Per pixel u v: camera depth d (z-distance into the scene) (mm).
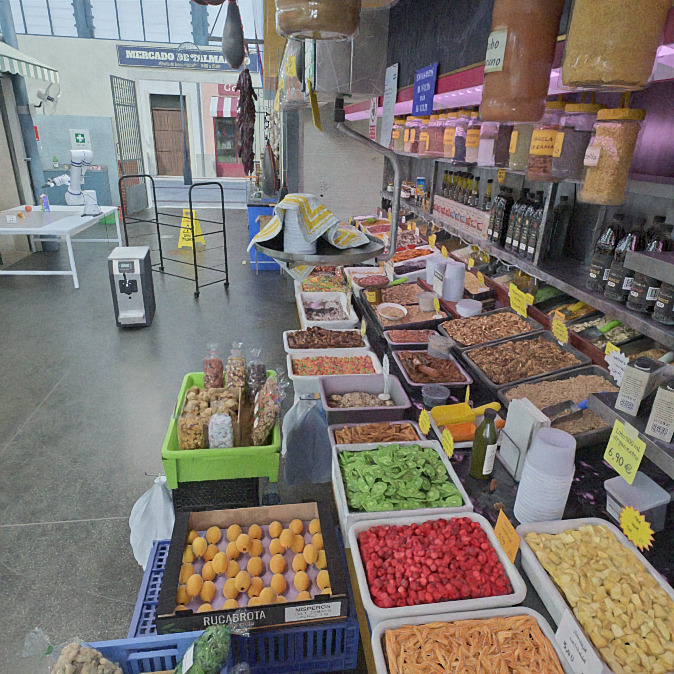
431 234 3906
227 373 2068
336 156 6103
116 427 3125
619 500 1174
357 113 3921
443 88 1911
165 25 10558
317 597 1028
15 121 6711
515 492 1364
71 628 1866
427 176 4614
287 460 2317
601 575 982
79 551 2205
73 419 3193
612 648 863
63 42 10195
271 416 1742
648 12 746
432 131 2811
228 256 7496
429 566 1068
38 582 2048
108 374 3790
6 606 1942
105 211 6744
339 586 1057
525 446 1379
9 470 2702
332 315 2636
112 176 11222
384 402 1915
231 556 1185
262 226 6340
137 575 2097
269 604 1015
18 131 6762
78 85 10526
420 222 4451
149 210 11424
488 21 1521
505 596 1017
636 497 1169
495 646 891
